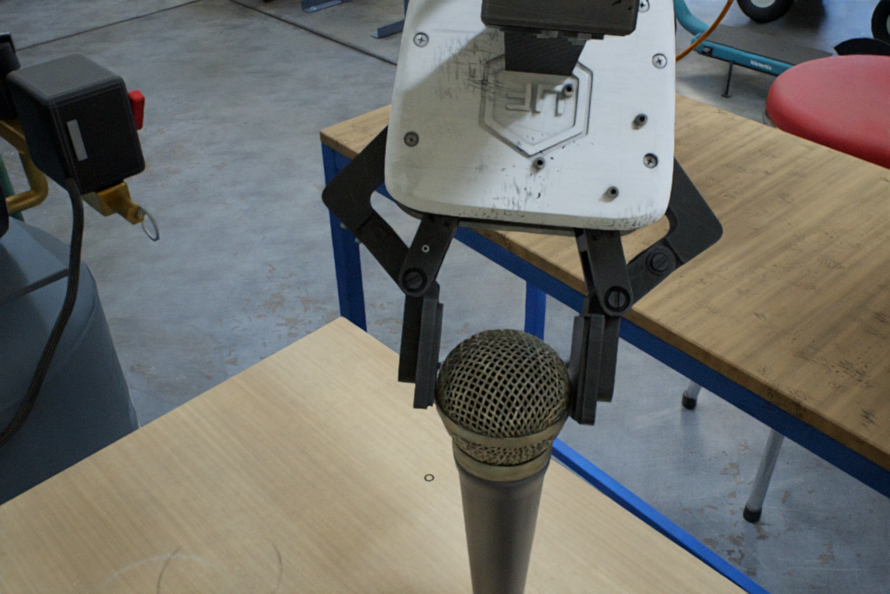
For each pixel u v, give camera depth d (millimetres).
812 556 1532
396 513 462
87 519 463
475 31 303
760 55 3035
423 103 304
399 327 2076
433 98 304
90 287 884
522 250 820
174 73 3371
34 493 478
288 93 3193
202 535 453
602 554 438
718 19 925
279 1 4039
